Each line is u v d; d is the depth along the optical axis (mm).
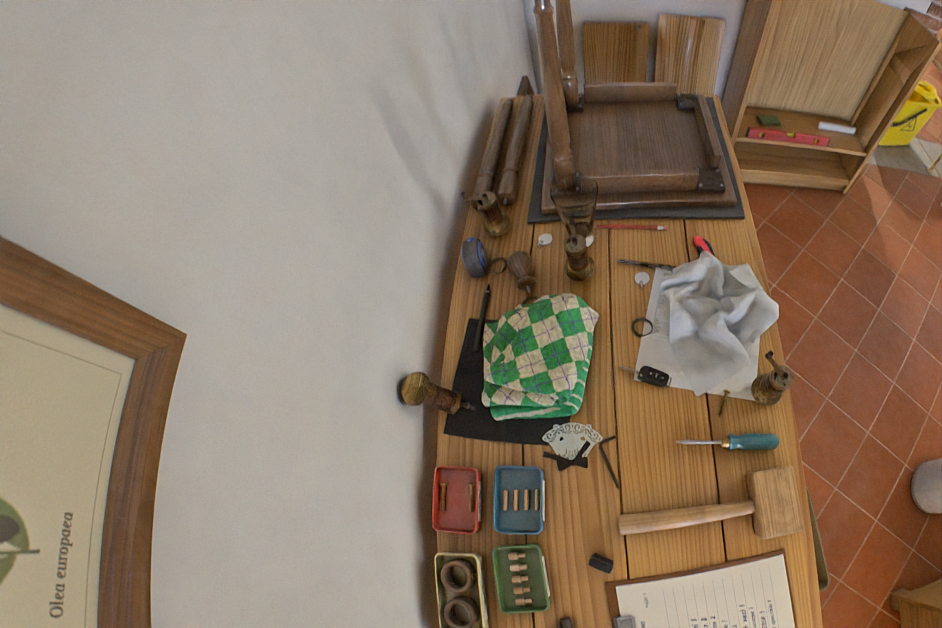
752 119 1760
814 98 1754
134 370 119
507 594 532
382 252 508
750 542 619
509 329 661
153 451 125
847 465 1497
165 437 145
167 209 145
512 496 596
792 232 1913
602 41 1370
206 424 189
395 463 515
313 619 261
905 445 1560
